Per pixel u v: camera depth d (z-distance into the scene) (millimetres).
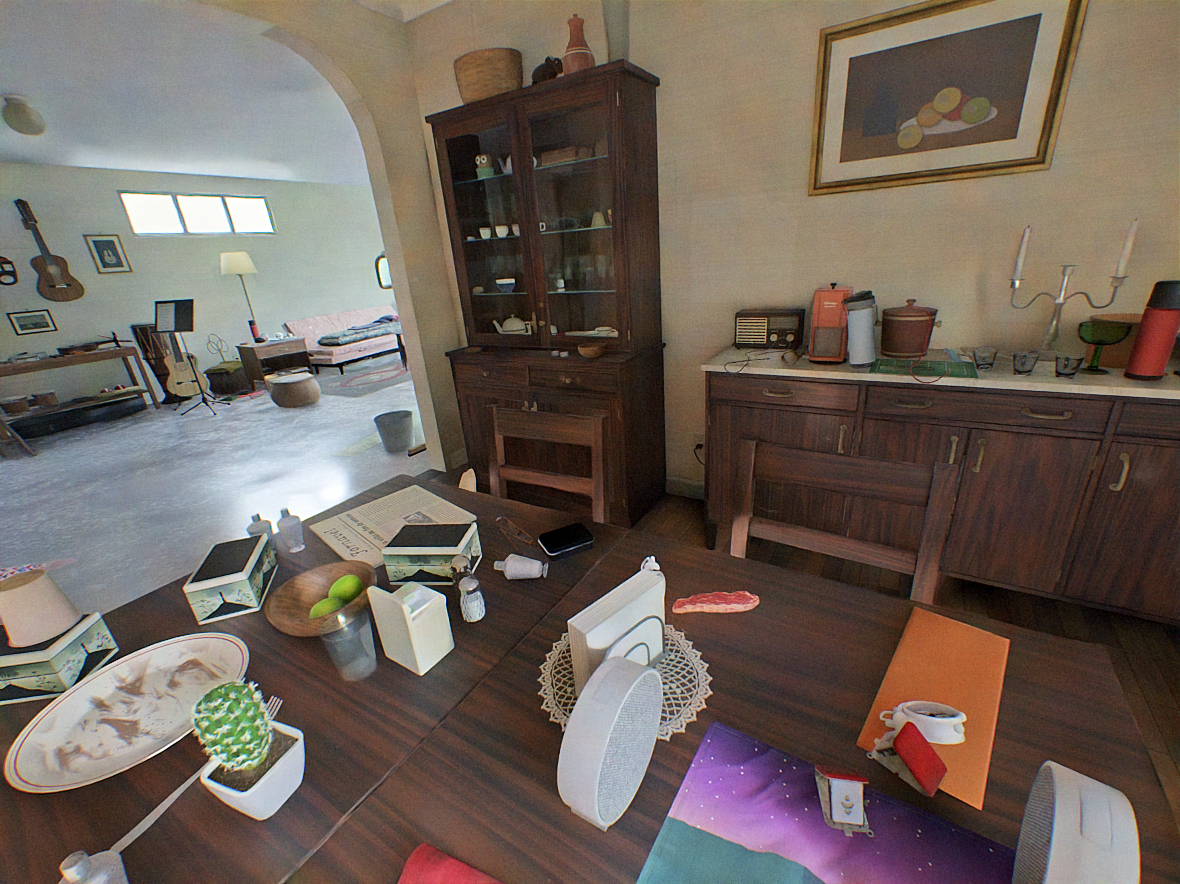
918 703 600
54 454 4350
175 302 4991
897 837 496
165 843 540
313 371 7094
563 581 921
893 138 1807
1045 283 1741
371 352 6911
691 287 2391
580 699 492
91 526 2987
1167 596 1492
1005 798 523
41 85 3082
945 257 1858
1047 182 1653
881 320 2034
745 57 1962
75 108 3519
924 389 1632
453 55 2615
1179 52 1426
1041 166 1626
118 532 2890
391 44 2650
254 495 3241
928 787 525
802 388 1829
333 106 3897
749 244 2191
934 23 1651
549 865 495
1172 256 1568
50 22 2366
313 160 5749
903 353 1835
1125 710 606
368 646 799
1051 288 1737
